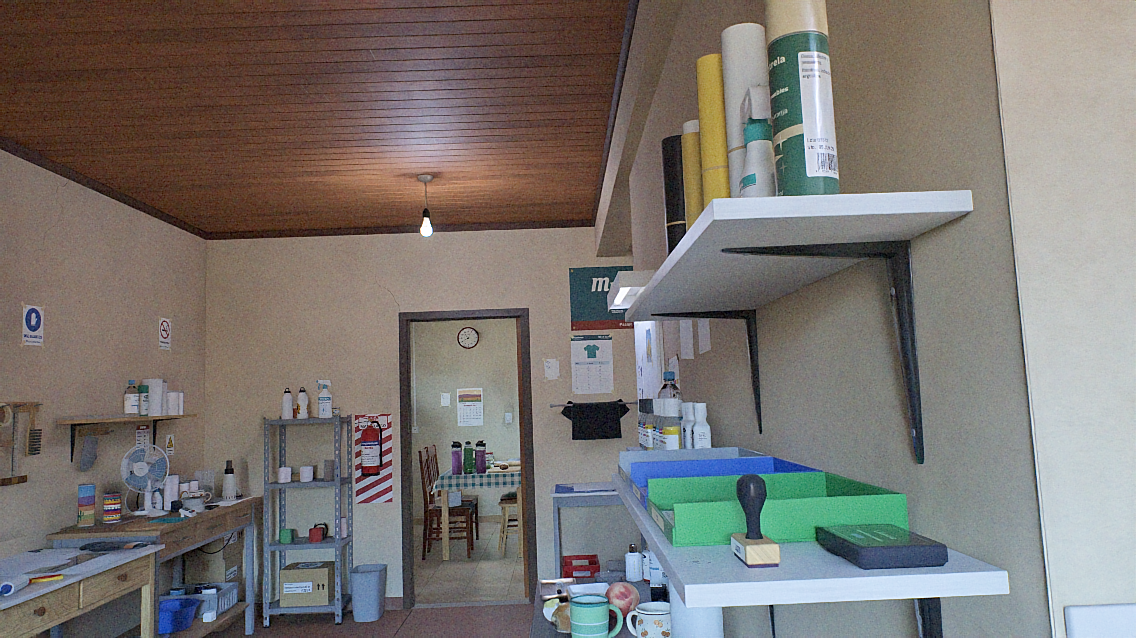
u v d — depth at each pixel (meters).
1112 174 0.608
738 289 1.107
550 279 5.692
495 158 4.189
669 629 1.711
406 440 5.548
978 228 0.652
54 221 3.963
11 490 3.583
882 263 0.846
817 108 0.695
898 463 0.825
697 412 1.724
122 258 4.574
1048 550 0.577
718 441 1.777
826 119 0.697
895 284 0.780
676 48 2.159
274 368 5.594
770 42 0.723
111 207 4.479
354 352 5.614
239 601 5.345
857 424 0.935
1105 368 0.592
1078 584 0.574
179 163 4.064
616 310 5.674
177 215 5.140
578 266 5.706
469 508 7.135
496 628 4.887
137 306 4.719
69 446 4.017
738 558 0.703
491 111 3.503
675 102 2.210
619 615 1.787
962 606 0.703
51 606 2.926
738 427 1.570
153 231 4.939
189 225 5.380
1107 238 0.602
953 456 0.709
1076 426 0.587
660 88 2.498
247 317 5.630
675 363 2.378
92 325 4.255
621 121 3.253
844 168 0.946
